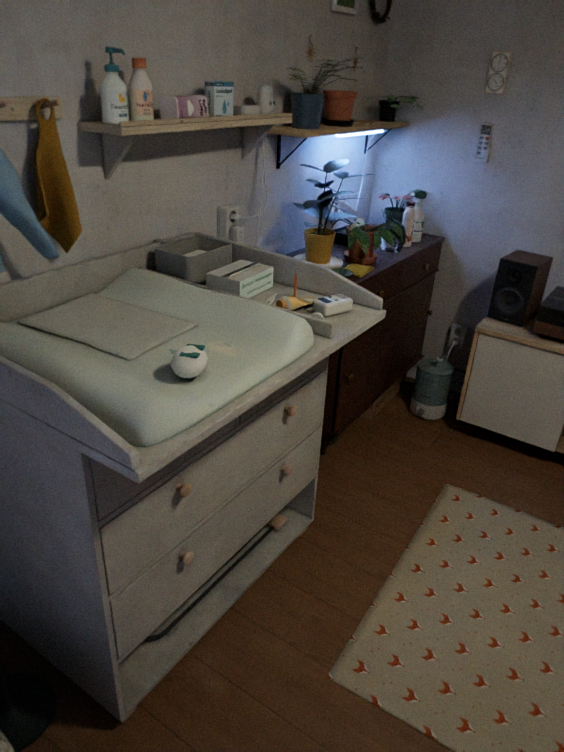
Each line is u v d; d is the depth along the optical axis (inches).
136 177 65.78
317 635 67.85
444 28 98.23
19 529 52.55
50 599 54.59
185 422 41.31
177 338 52.81
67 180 55.41
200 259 66.64
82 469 41.68
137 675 59.83
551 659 66.11
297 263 67.83
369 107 105.43
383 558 79.15
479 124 100.72
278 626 68.73
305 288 68.50
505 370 96.72
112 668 52.25
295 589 73.77
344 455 100.11
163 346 51.26
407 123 105.09
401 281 99.25
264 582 74.57
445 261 113.30
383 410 114.07
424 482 94.38
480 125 100.69
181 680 62.11
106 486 44.10
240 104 76.51
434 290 116.81
